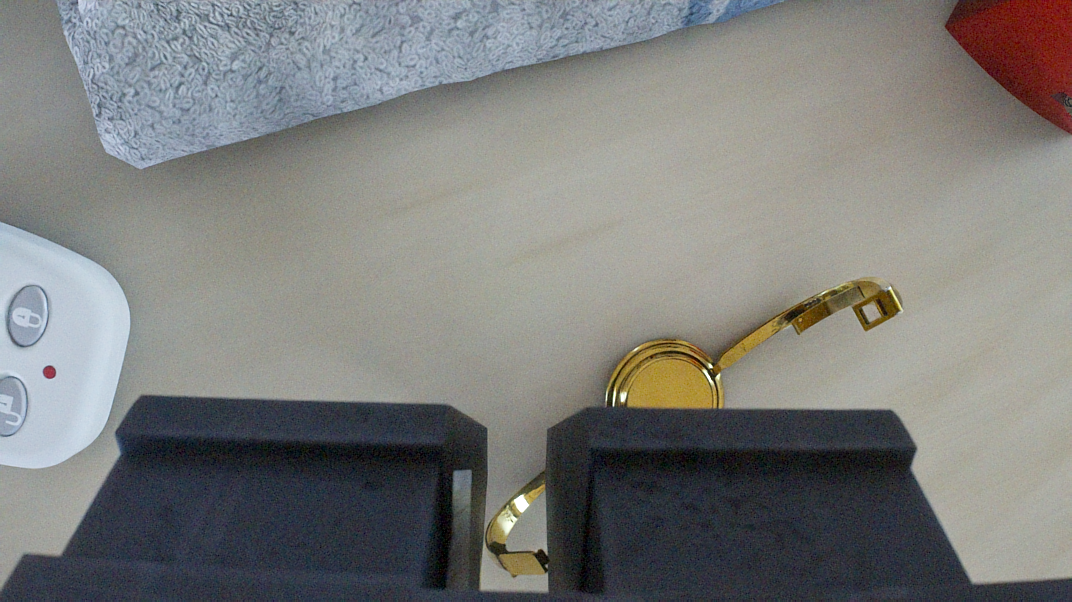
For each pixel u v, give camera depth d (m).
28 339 0.137
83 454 0.153
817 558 0.055
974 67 0.170
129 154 0.134
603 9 0.145
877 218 0.170
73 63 0.148
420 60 0.141
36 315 0.137
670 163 0.163
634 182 0.163
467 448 0.093
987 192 0.172
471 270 0.160
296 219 0.155
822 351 0.170
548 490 0.141
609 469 0.063
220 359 0.155
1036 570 0.181
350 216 0.157
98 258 0.151
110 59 0.126
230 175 0.153
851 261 0.169
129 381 0.153
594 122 0.161
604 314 0.164
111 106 0.128
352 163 0.156
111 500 0.058
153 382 0.154
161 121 0.132
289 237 0.155
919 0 0.168
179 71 0.130
